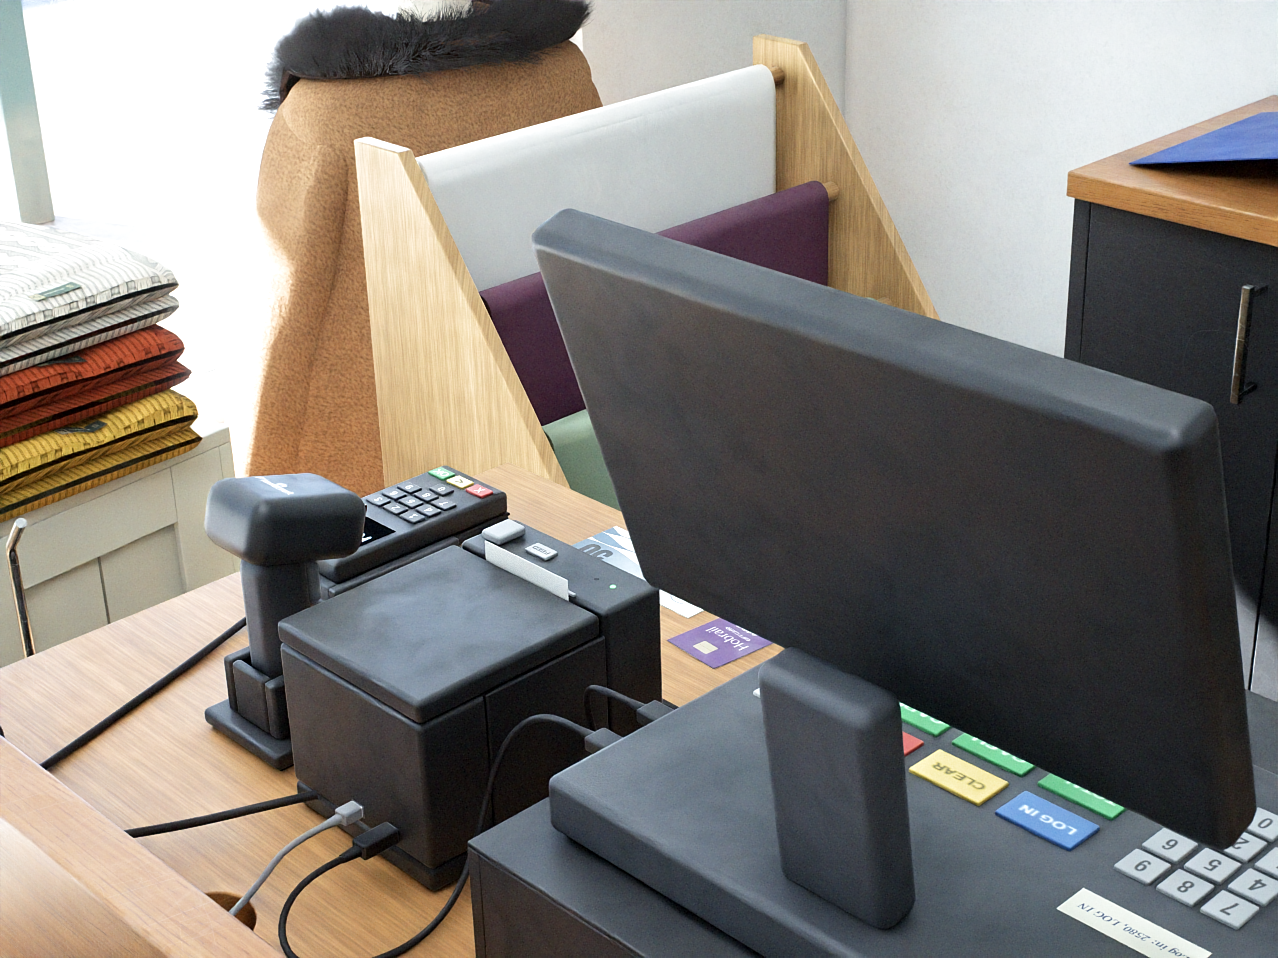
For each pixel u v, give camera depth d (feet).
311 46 7.492
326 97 7.580
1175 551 2.436
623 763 3.532
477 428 6.502
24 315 6.372
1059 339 10.810
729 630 4.876
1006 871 3.223
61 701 4.664
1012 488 2.589
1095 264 8.550
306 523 4.256
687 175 7.339
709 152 7.386
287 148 7.693
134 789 4.329
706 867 3.257
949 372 2.548
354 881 4.014
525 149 6.773
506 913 3.515
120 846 3.303
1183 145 8.634
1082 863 3.237
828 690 2.950
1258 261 7.976
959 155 10.911
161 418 6.782
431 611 4.092
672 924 3.311
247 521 4.197
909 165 11.188
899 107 11.110
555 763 4.096
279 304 7.825
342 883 4.009
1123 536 2.487
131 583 7.020
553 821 3.526
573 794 3.463
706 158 7.384
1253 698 3.892
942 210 11.118
